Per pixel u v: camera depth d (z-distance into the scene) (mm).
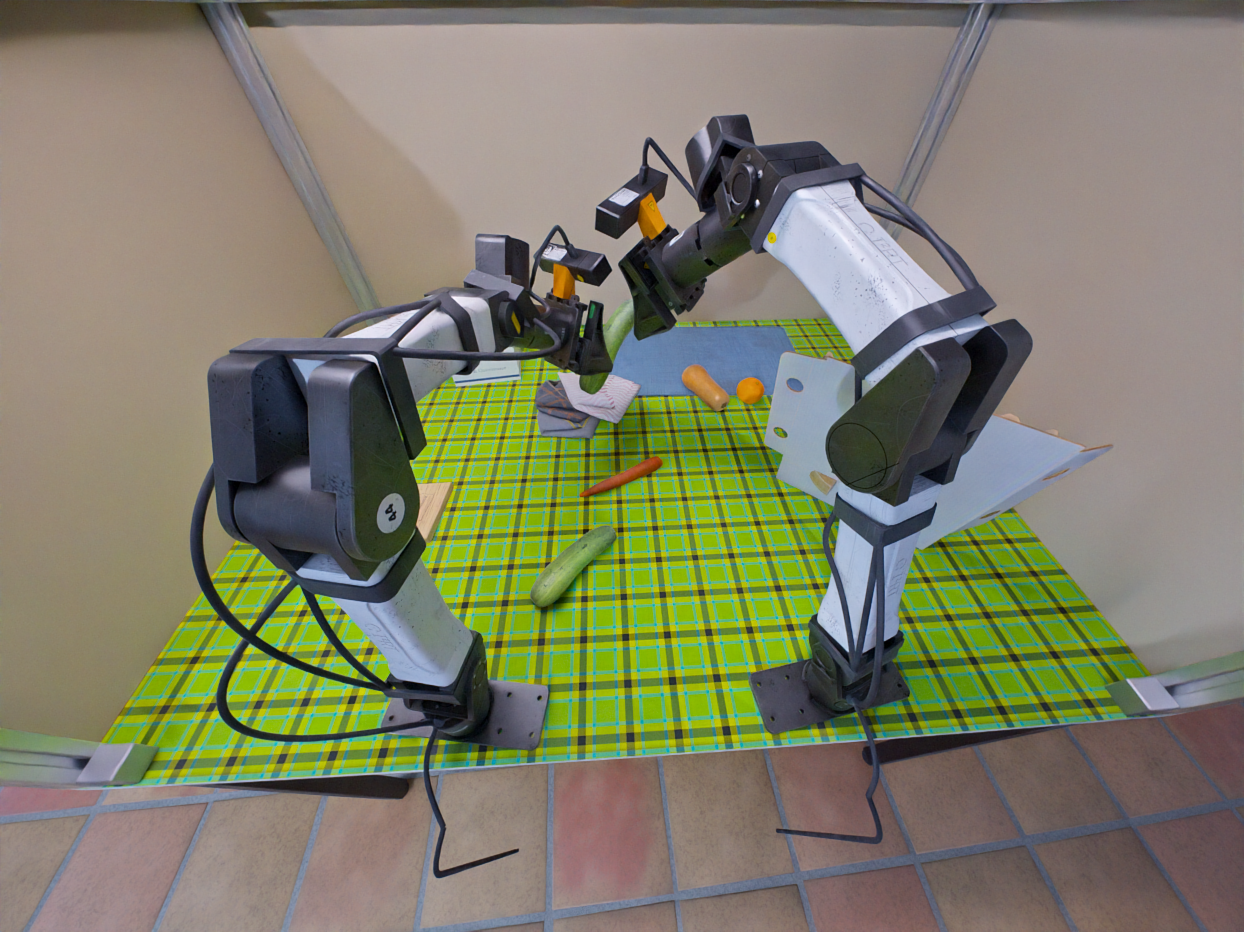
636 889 954
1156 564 527
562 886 957
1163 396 513
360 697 519
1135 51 522
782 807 1056
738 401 919
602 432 850
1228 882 953
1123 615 564
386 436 247
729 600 606
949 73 764
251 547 665
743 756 1129
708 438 839
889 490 306
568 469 781
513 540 675
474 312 367
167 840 1006
